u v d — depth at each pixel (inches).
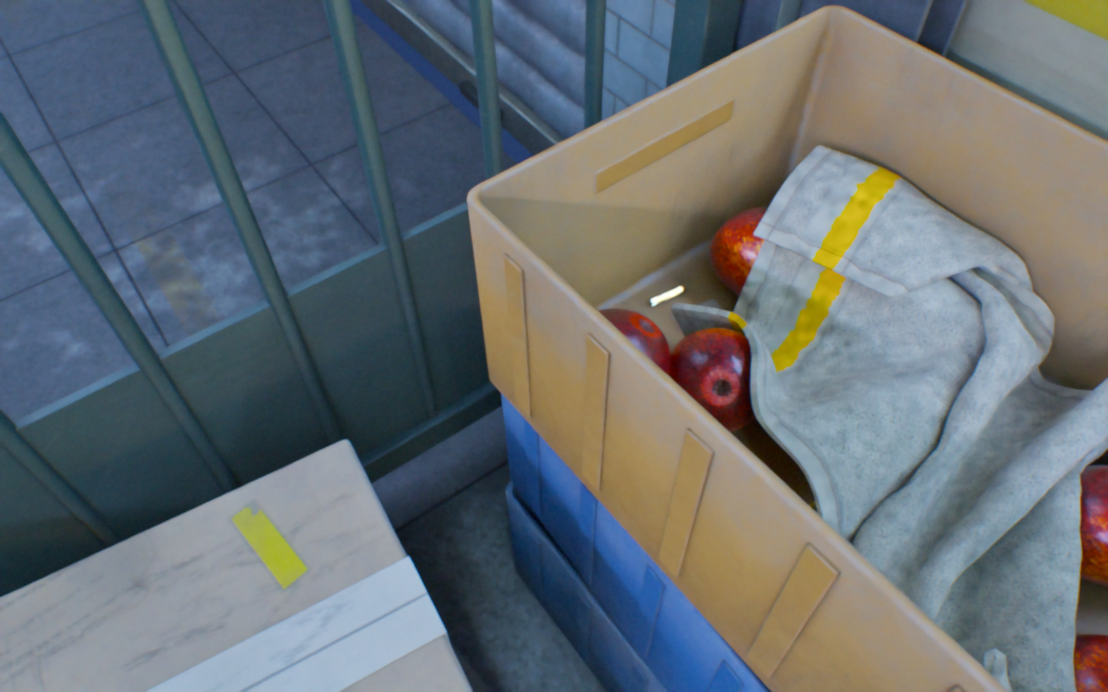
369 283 26.47
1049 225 19.59
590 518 21.77
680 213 23.20
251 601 18.17
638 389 15.10
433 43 53.21
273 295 24.23
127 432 24.54
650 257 23.73
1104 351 20.07
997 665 14.77
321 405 28.84
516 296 17.47
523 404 20.75
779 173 25.36
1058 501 17.11
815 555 12.76
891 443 17.78
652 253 23.65
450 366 32.18
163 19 17.37
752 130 22.75
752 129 22.72
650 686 24.70
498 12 45.22
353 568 18.56
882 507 17.81
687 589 18.16
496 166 26.22
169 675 17.24
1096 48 23.09
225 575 18.56
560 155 18.35
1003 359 18.27
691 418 13.99
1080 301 19.92
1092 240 18.92
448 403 33.82
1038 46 24.38
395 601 18.03
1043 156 18.87
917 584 16.73
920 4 23.49
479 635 31.63
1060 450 17.13
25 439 22.52
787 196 21.53
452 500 35.21
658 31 32.27
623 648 25.12
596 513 21.39
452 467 36.20
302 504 19.59
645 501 17.57
